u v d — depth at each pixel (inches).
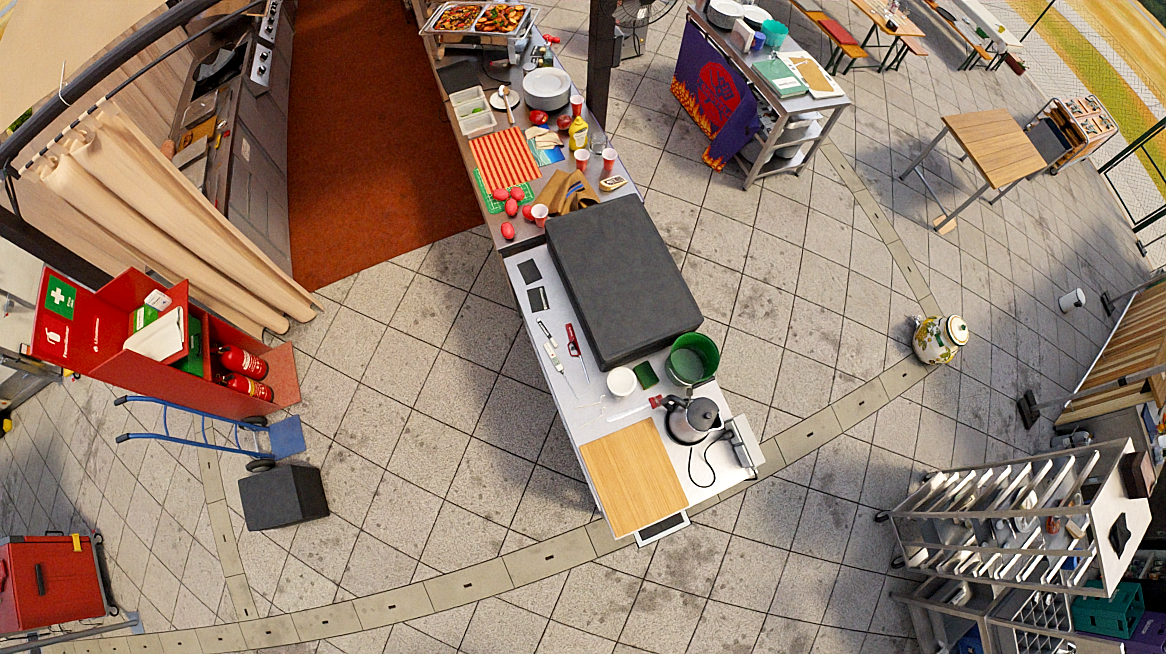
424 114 127.77
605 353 59.34
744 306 107.98
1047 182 136.92
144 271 75.61
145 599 73.66
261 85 97.88
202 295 77.35
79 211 41.85
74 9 26.29
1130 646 48.53
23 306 78.56
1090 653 27.37
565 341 67.57
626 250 64.64
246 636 75.21
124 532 79.63
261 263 81.98
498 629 81.70
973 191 127.98
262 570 82.04
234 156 84.48
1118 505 32.53
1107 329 110.73
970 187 128.55
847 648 78.87
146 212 48.94
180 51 96.15
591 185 77.35
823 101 90.62
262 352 98.84
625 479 59.89
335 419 95.90
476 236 112.79
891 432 97.40
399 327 104.04
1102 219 134.36
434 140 123.83
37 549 51.72
